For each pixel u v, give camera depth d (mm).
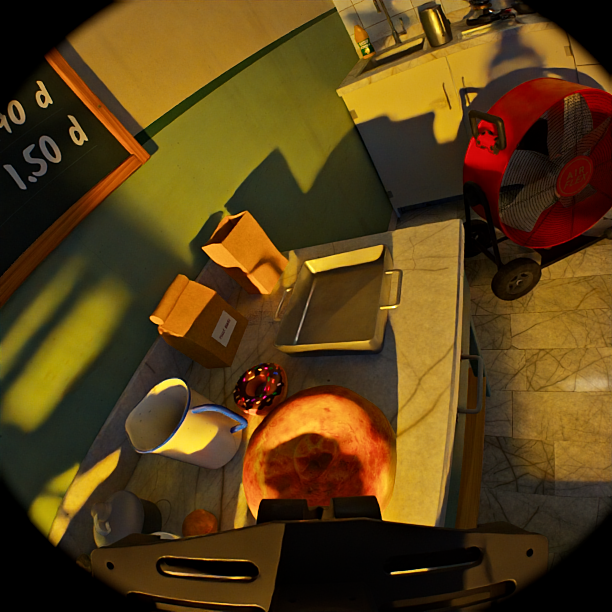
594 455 844
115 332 590
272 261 755
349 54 1707
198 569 97
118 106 614
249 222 698
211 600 82
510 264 1204
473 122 1043
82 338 538
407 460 377
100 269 576
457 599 93
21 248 456
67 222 511
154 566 85
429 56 1255
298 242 1126
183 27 757
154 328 659
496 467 965
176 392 502
